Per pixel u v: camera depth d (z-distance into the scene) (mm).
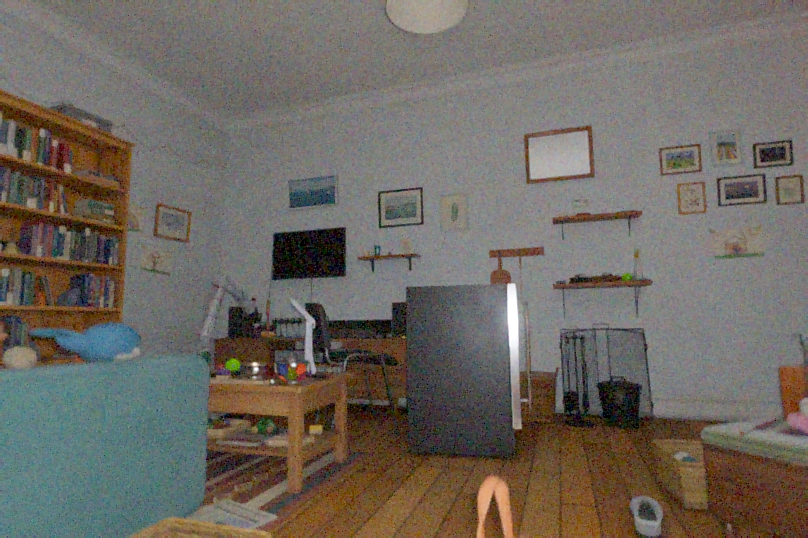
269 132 4431
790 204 3029
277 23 3083
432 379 2365
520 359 3466
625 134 3402
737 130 3156
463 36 3253
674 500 1723
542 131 3599
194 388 1349
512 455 2241
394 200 3919
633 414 2845
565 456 2288
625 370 3177
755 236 3071
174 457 1261
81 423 1028
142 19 3023
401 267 3850
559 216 3361
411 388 2382
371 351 3211
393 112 4030
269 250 4285
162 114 3852
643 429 2812
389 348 3302
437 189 3823
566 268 3432
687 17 3081
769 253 3037
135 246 3541
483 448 2274
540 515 1609
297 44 3320
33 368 990
